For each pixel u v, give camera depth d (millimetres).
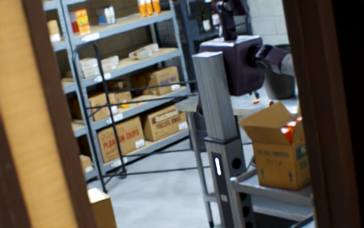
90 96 6070
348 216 2224
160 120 6443
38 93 1438
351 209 2233
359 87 2112
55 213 1483
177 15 6556
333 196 2245
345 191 2202
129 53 6317
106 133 6030
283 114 2821
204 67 3181
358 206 2260
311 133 2234
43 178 1458
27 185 1432
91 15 6367
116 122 6177
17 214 1406
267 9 6943
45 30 1427
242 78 3168
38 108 1440
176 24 6454
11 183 1393
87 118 5241
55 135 1467
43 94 1446
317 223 2340
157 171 5215
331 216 2279
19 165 1417
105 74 5943
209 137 3326
